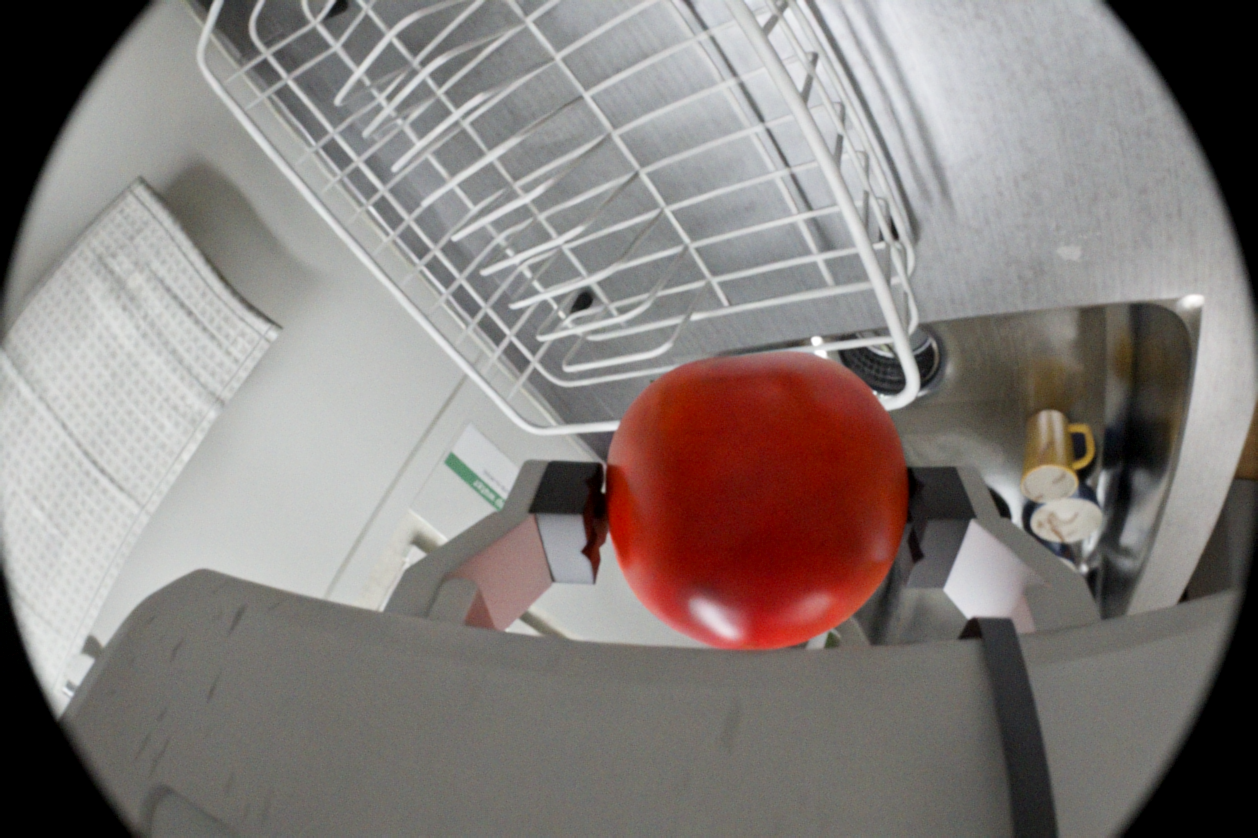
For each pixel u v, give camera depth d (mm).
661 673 59
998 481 702
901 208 296
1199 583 1061
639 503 89
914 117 247
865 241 202
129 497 236
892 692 52
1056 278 272
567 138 355
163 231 251
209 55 292
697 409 88
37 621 171
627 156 327
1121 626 50
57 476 199
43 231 208
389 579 433
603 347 528
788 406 83
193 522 311
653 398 96
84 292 207
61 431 202
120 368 235
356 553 409
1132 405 459
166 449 257
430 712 55
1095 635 51
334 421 403
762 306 378
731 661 60
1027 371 542
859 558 81
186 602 68
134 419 242
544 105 338
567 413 567
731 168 328
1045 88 190
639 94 308
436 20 300
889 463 85
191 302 271
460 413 491
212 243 323
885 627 903
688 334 468
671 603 89
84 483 213
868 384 700
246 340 300
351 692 57
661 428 89
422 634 65
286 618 67
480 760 51
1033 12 161
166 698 53
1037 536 748
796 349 331
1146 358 374
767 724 52
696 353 483
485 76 331
